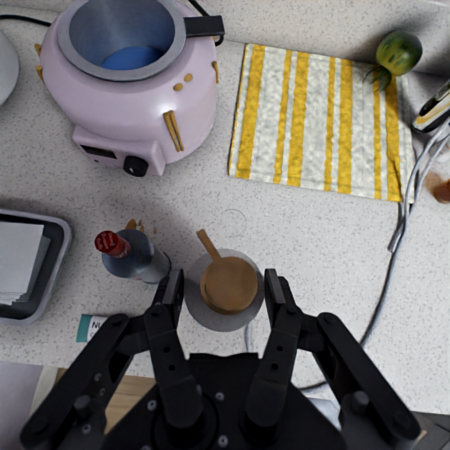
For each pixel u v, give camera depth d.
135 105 0.257
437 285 0.342
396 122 0.402
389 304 0.331
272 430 0.087
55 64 0.257
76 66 0.248
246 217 0.348
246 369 0.112
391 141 0.392
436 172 0.388
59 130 0.361
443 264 0.351
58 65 0.256
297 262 0.337
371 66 0.428
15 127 0.358
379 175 0.375
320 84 0.410
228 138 0.378
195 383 0.098
